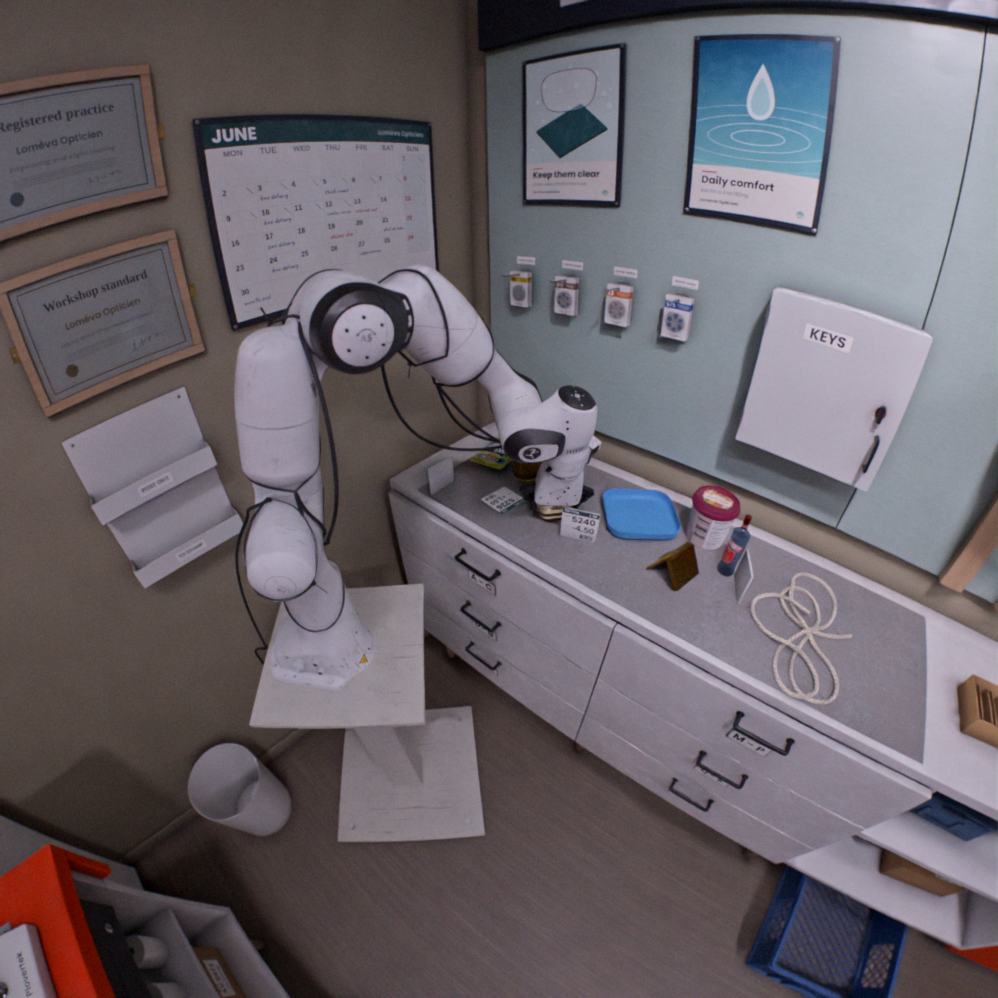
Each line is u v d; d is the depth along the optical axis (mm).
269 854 1014
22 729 582
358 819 1139
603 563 889
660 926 848
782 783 647
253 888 914
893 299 539
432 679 1608
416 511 1102
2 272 384
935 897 548
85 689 708
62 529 605
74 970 225
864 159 457
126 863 860
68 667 665
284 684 734
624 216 815
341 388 1031
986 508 537
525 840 1106
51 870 320
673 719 791
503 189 966
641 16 532
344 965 767
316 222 781
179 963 445
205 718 1023
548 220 937
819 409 671
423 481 1150
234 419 841
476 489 1113
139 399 661
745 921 810
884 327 526
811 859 750
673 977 718
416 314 489
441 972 774
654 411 1010
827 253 586
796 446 733
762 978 659
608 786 1239
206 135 531
